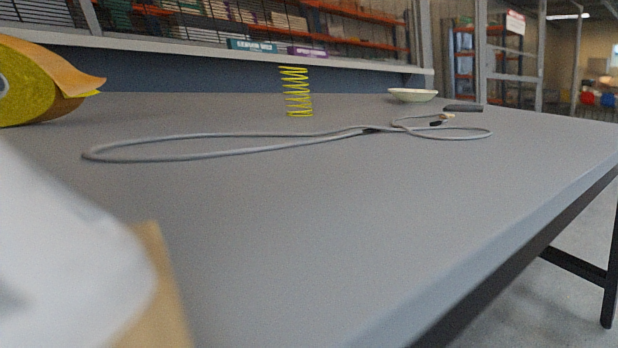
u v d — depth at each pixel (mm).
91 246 85
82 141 293
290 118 503
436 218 193
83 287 79
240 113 513
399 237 167
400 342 124
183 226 161
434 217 194
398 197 220
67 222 83
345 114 593
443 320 161
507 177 286
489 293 200
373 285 128
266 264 136
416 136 439
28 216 75
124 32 884
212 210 181
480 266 169
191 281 122
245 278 127
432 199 222
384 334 116
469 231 180
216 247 146
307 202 201
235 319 106
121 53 866
